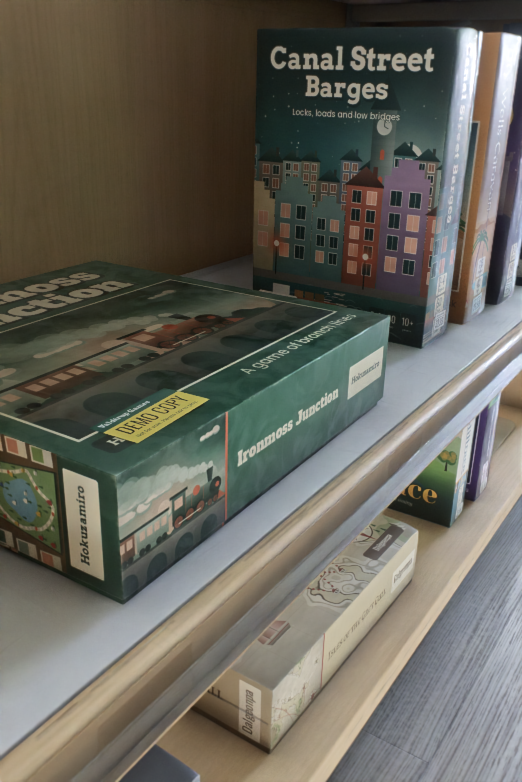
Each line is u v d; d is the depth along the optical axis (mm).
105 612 354
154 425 374
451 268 727
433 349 710
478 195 732
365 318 551
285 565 408
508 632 972
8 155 715
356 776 766
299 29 681
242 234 1069
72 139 775
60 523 360
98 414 386
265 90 718
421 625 799
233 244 1056
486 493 1050
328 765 645
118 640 336
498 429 1234
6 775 269
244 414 409
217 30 925
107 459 341
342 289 738
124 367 449
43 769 274
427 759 787
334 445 520
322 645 675
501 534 1182
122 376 435
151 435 365
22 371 439
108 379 430
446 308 742
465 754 794
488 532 976
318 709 684
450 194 680
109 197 837
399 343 721
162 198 910
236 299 591
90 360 458
